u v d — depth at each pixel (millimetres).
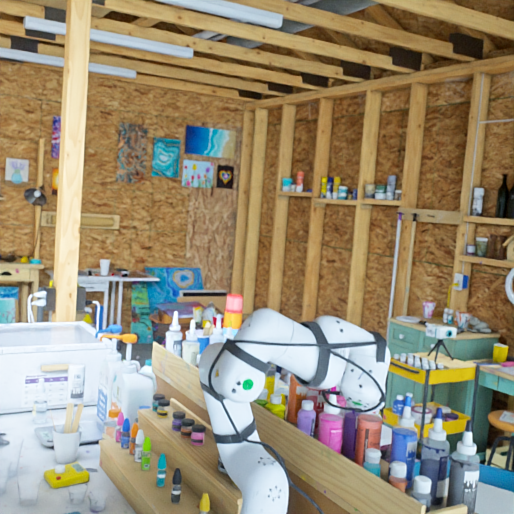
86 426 2001
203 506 1318
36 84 6278
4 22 4765
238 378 1055
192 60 5519
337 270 6104
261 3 3734
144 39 4651
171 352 2051
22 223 6358
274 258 6836
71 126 2949
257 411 1582
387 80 5357
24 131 6272
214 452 1546
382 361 1173
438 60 5212
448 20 3660
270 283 6855
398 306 5260
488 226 4623
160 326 5840
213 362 1095
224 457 1208
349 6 3880
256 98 7242
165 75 6055
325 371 1109
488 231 4622
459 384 4217
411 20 4895
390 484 1242
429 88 5141
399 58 5055
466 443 1232
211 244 7401
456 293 4698
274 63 5215
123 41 4581
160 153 6957
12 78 6165
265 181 7254
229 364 1067
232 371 1058
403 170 5374
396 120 5458
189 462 1522
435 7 3580
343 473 1293
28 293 6462
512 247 4312
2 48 5324
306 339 1100
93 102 6566
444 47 4459
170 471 1599
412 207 5214
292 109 6740
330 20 3978
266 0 3748
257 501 1099
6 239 6302
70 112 2940
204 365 1144
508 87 4501
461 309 4743
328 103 6177
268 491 1096
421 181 5195
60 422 2068
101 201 6720
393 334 4628
